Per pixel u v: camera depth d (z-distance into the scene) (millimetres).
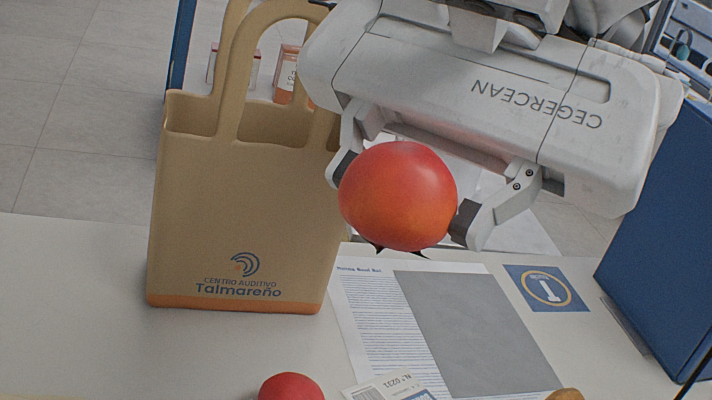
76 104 2505
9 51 2785
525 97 299
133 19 3604
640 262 811
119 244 681
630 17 440
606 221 2917
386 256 808
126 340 564
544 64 309
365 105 333
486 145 316
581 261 934
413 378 625
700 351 691
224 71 595
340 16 357
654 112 276
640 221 819
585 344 752
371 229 280
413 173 277
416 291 757
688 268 727
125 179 2135
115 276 635
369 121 334
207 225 575
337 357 627
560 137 282
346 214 291
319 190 585
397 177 276
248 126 632
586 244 2653
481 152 325
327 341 643
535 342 729
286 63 2390
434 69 323
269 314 655
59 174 2044
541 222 2716
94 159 2187
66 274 613
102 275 630
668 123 288
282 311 656
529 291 824
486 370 665
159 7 3929
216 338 603
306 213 596
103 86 2717
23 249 623
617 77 290
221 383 555
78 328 557
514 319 759
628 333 791
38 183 1964
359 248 807
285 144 653
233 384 558
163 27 3604
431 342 683
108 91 2687
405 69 328
